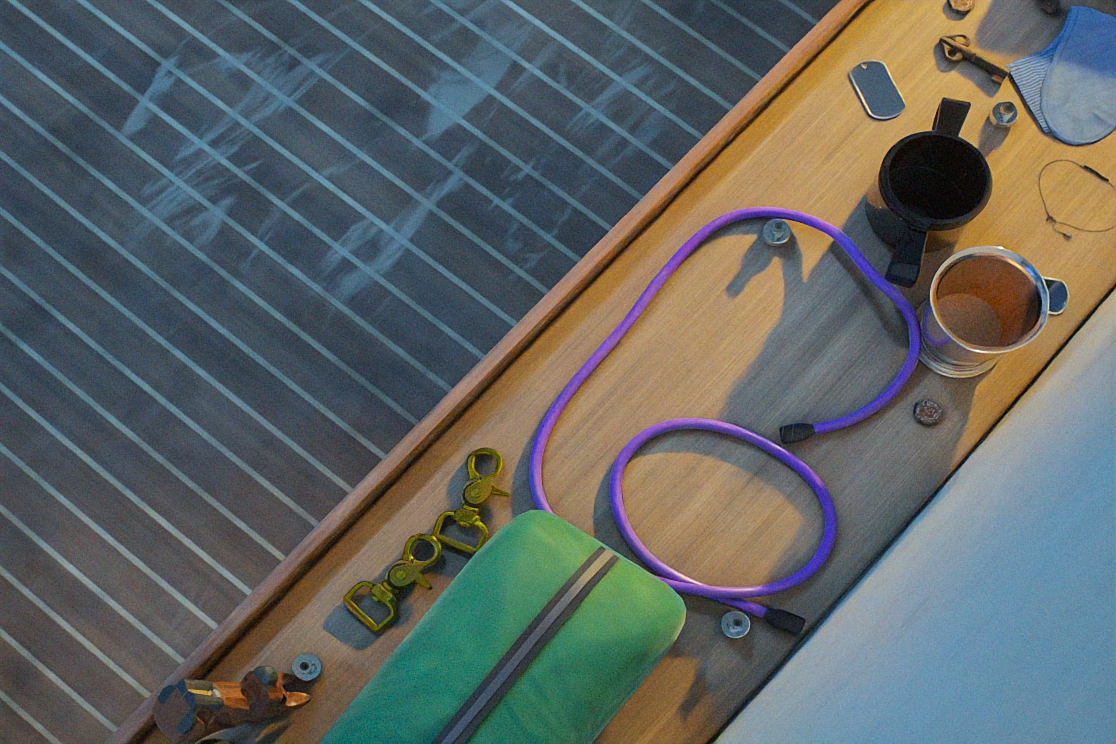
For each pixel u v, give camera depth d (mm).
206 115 2015
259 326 1946
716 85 2031
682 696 1057
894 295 1087
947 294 1110
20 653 1845
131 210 1982
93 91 2022
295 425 1916
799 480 1094
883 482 1094
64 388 1925
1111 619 346
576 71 2034
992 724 367
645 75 2033
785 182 1148
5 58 2033
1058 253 1137
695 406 1106
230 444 1910
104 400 1922
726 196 1144
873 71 1170
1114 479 491
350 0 2056
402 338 1944
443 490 1090
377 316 1951
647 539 1083
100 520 1885
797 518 1088
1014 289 1073
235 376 1931
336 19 2049
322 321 1949
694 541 1083
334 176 1995
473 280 1963
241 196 1988
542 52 2040
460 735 938
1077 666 339
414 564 1066
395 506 1087
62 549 1876
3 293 1954
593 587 975
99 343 1939
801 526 1086
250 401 1923
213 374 1931
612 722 1053
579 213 1986
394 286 1960
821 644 943
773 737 758
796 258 1133
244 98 2021
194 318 1948
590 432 1101
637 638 967
